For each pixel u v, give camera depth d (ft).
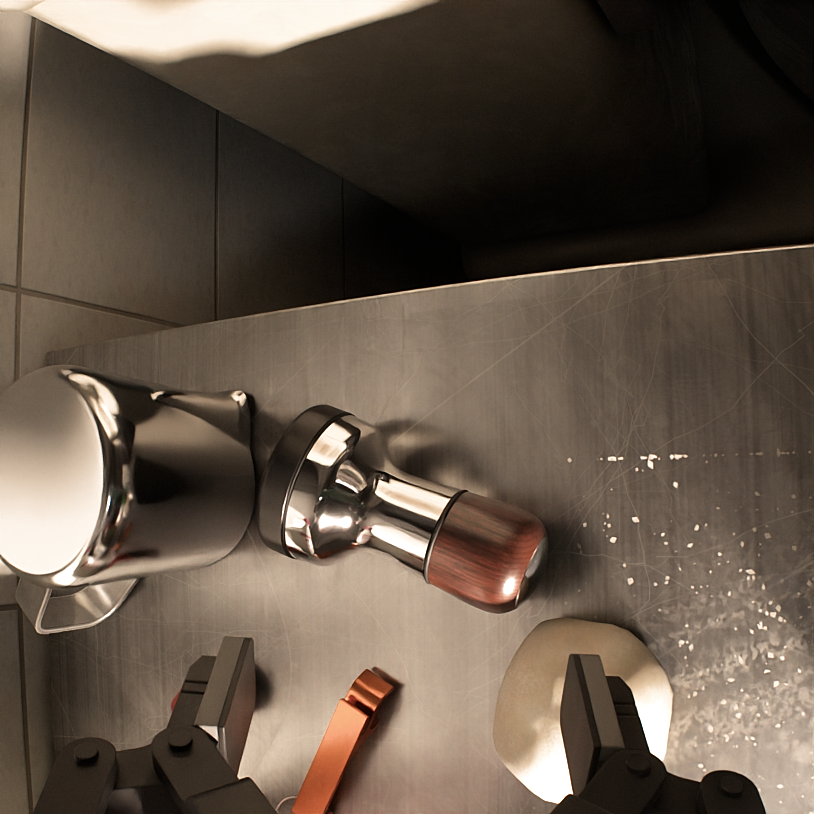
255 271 1.917
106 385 0.997
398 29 1.241
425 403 1.059
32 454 1.019
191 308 1.740
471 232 2.257
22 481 1.029
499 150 1.711
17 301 1.378
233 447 1.149
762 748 0.864
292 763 1.164
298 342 1.153
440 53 1.315
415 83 1.421
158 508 1.015
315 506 0.940
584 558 0.962
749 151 2.020
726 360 0.880
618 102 1.476
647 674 0.859
